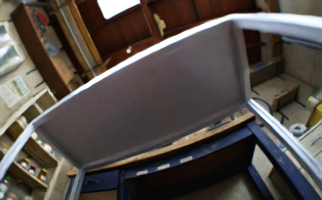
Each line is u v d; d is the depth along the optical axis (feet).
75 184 2.167
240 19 1.304
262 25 1.031
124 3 6.687
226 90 2.117
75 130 2.128
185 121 2.310
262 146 1.996
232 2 5.936
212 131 2.550
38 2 5.379
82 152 2.415
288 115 3.850
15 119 2.850
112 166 2.628
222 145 2.352
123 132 2.260
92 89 1.688
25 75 4.574
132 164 2.624
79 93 1.687
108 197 2.060
